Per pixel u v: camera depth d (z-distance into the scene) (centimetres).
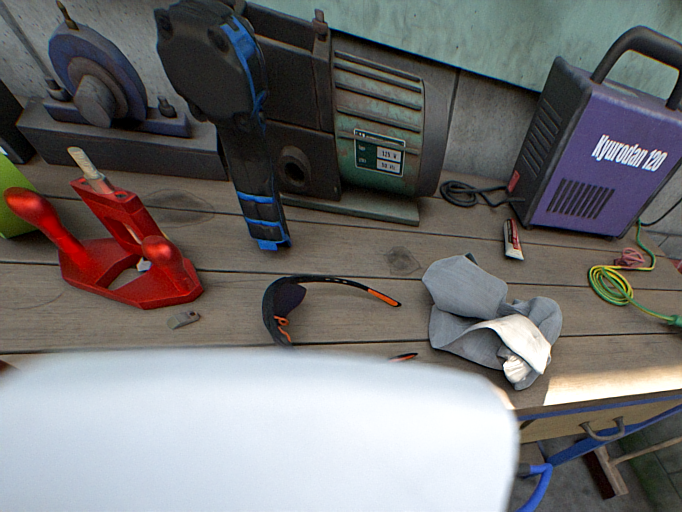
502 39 41.5
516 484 122.7
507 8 39.0
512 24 40.4
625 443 144.2
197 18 18.7
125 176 35.5
